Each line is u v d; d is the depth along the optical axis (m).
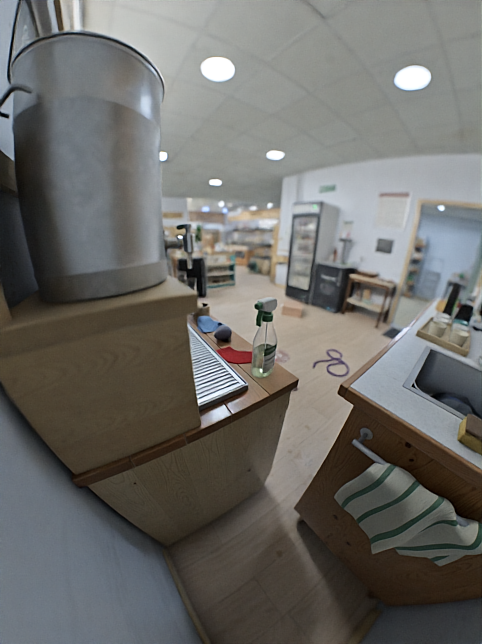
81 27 0.432
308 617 0.384
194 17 0.569
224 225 11.046
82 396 0.241
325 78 1.073
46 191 0.171
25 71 0.093
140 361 0.279
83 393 0.241
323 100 1.373
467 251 3.669
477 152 1.320
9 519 0.105
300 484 0.917
